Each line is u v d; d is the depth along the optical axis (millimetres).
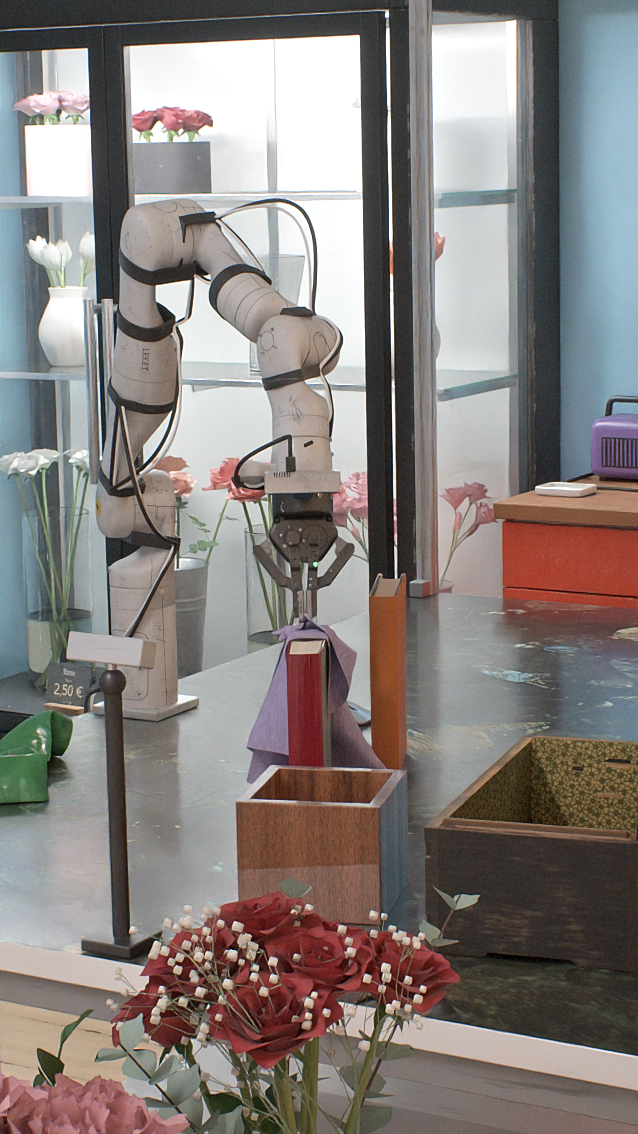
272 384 2918
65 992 2426
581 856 2308
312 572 2900
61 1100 1343
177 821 2865
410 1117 3069
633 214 4813
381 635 2991
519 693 3495
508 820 2609
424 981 1623
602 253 4861
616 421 4698
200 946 1581
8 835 2821
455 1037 2191
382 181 4339
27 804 2953
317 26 4347
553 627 3966
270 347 2913
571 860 2312
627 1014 2200
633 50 4758
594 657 3728
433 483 4257
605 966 2318
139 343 3191
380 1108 1712
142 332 3177
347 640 3896
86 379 4662
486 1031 2174
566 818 2688
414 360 4215
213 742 3243
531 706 3412
